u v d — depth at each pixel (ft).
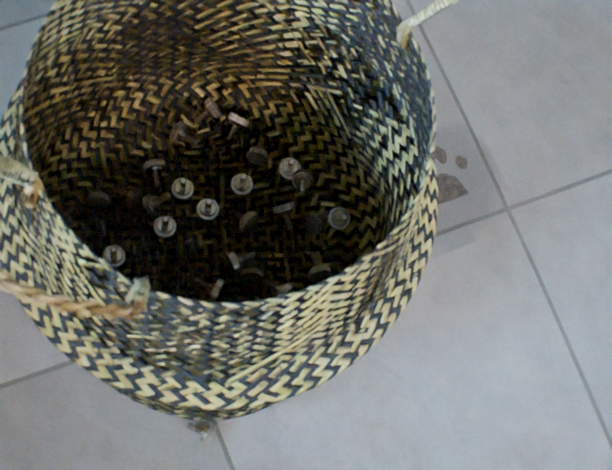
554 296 3.351
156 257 3.205
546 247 3.403
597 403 3.254
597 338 3.325
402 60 2.648
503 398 3.217
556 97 3.593
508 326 3.296
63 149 3.188
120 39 3.034
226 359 2.480
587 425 3.226
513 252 3.381
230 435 3.066
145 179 3.282
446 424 3.166
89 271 2.262
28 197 2.255
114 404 3.046
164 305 2.229
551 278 3.370
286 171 3.313
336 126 3.274
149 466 3.002
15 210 2.590
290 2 2.864
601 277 3.397
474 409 3.193
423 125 2.629
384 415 3.149
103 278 2.242
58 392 3.033
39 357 3.058
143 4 2.974
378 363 3.199
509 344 3.277
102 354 2.545
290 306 2.275
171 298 2.193
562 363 3.281
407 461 3.113
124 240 3.209
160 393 2.565
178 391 2.562
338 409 3.136
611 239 3.447
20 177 2.163
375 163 3.159
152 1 2.977
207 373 2.535
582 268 3.397
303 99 3.287
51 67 2.900
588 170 3.518
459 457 3.138
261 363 2.525
